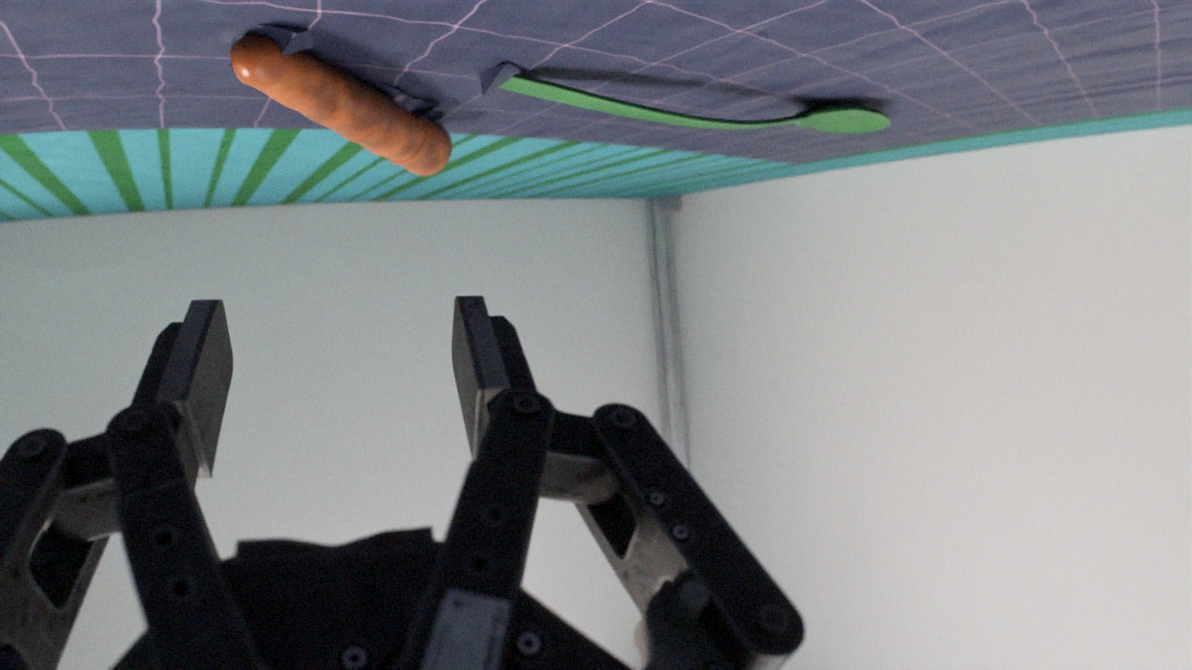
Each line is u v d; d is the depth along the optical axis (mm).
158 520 67
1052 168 567
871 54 289
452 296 788
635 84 330
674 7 224
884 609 767
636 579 105
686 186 880
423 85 288
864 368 776
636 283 1009
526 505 88
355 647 67
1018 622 617
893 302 736
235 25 180
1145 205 495
